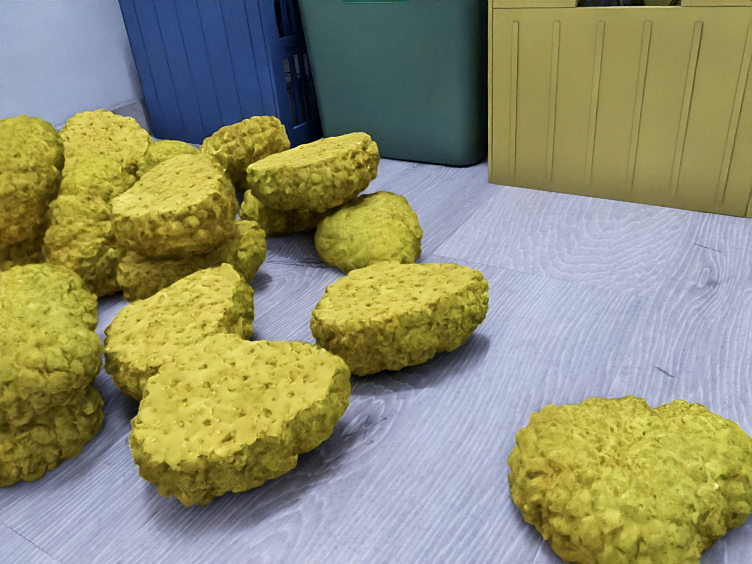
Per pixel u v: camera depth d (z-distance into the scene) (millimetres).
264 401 348
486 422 396
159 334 421
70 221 530
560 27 607
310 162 551
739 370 418
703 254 550
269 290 560
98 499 369
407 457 377
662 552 277
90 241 532
